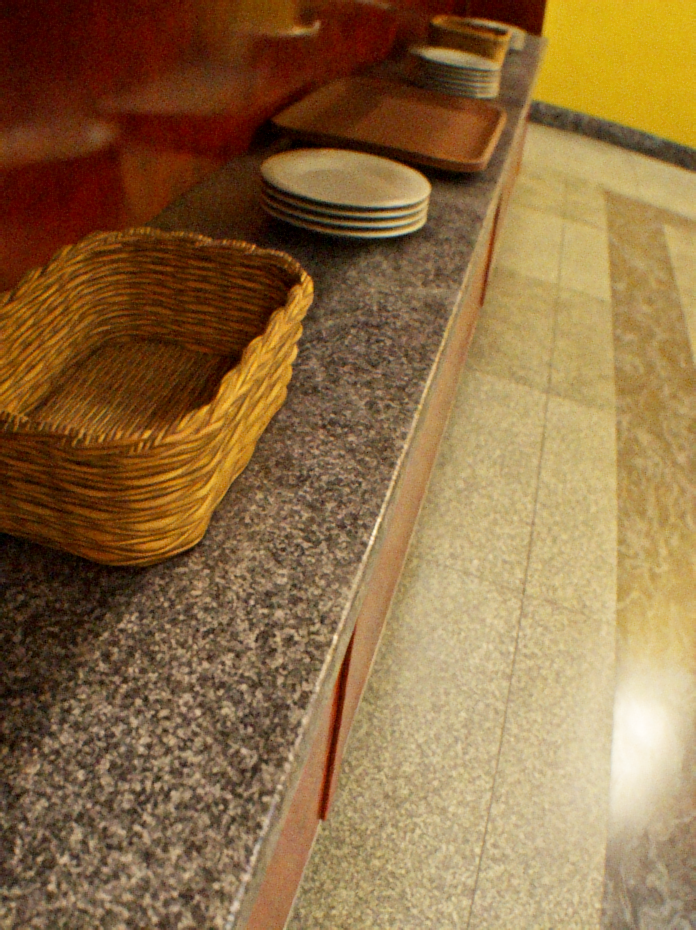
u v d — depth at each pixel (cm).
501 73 146.0
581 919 81.0
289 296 44.0
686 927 80.3
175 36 65.2
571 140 301.7
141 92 63.1
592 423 143.5
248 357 38.8
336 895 82.4
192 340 53.7
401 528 92.6
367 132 94.1
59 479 36.8
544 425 141.3
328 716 66.9
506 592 111.8
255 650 37.4
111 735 34.2
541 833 87.5
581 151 290.0
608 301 183.7
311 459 47.1
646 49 274.2
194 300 52.1
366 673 93.7
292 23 91.1
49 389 49.3
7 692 35.4
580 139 305.7
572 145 295.3
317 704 36.0
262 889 54.9
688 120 285.0
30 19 46.3
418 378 54.1
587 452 136.8
